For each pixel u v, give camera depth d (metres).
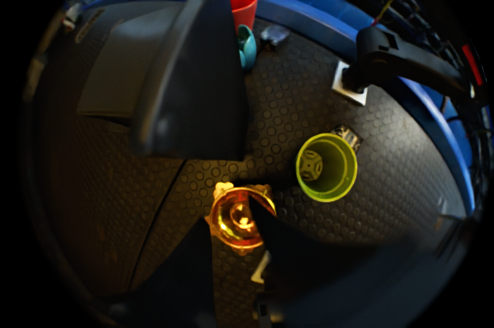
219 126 0.098
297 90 0.278
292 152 0.264
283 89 0.279
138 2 0.358
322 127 0.268
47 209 0.260
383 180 0.250
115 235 0.251
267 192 0.187
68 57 0.372
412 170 0.248
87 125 0.291
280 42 0.271
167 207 0.258
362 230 0.239
